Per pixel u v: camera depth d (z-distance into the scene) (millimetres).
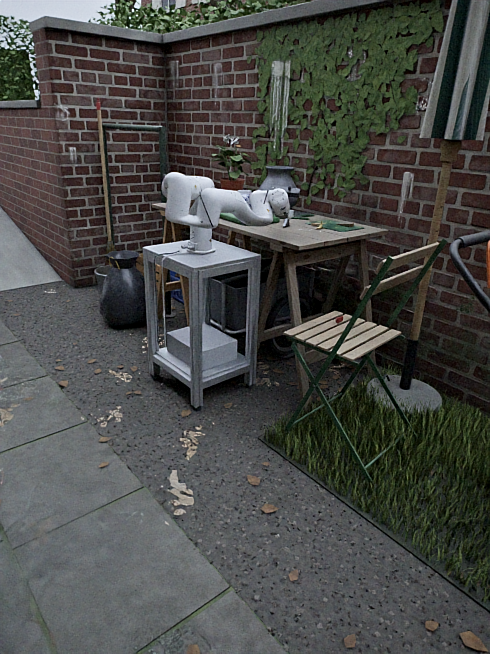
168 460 1805
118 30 3151
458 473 1778
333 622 1235
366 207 2404
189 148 3468
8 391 2216
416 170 2148
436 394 2198
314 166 2600
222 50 2960
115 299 2814
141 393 2242
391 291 2401
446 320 2206
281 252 2041
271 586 1324
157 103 3522
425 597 1310
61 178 3269
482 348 2103
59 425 1984
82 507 1569
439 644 1191
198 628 1206
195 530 1500
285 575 1360
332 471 1736
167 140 3672
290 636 1198
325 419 2061
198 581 1329
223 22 2839
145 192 3696
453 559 1382
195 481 1704
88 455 1812
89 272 3613
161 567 1367
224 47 2940
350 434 1982
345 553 1437
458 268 1227
